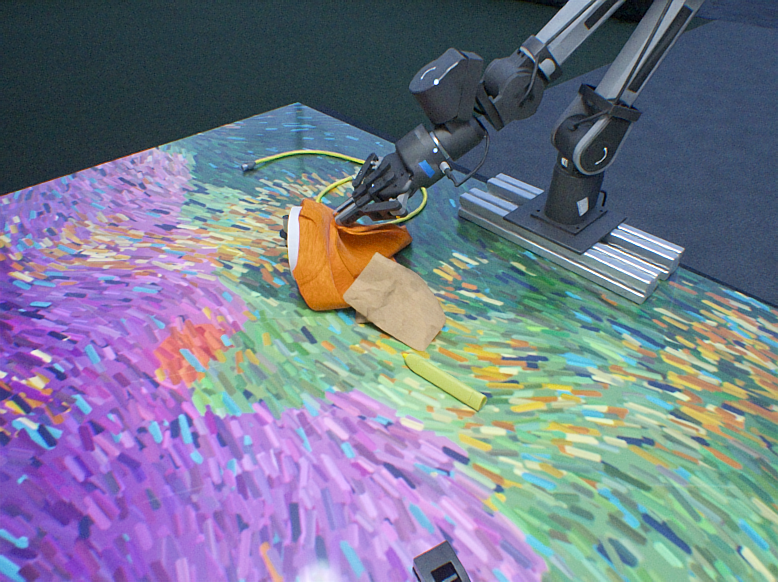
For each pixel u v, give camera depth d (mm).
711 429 573
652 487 521
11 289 765
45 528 493
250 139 1163
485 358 655
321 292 693
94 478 532
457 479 529
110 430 576
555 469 537
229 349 670
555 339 680
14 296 753
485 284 768
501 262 809
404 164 702
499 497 514
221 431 575
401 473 535
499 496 515
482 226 882
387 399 607
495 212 847
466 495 516
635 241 780
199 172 1044
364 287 681
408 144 677
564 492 518
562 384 623
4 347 675
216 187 996
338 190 985
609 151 712
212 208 937
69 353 666
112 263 812
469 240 855
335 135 1177
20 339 686
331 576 459
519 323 704
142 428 578
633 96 688
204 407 600
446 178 1019
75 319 715
